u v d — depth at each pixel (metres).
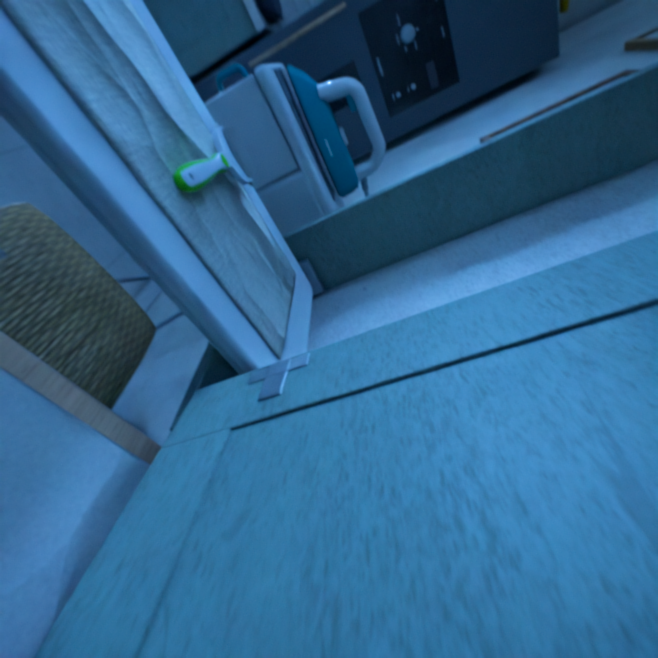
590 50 1.226
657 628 0.093
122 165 0.295
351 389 0.230
